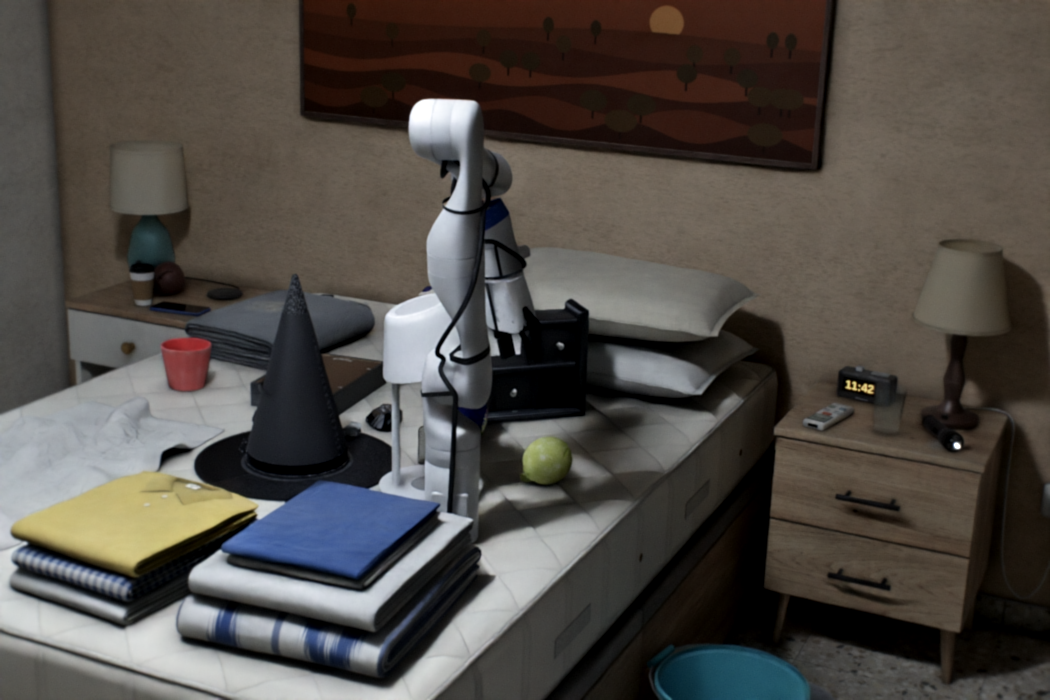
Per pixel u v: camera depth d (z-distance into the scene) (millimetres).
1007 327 3142
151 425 2948
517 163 3733
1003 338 3324
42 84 4278
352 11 3796
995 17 3163
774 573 3274
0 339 4278
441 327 2518
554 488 2715
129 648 2092
